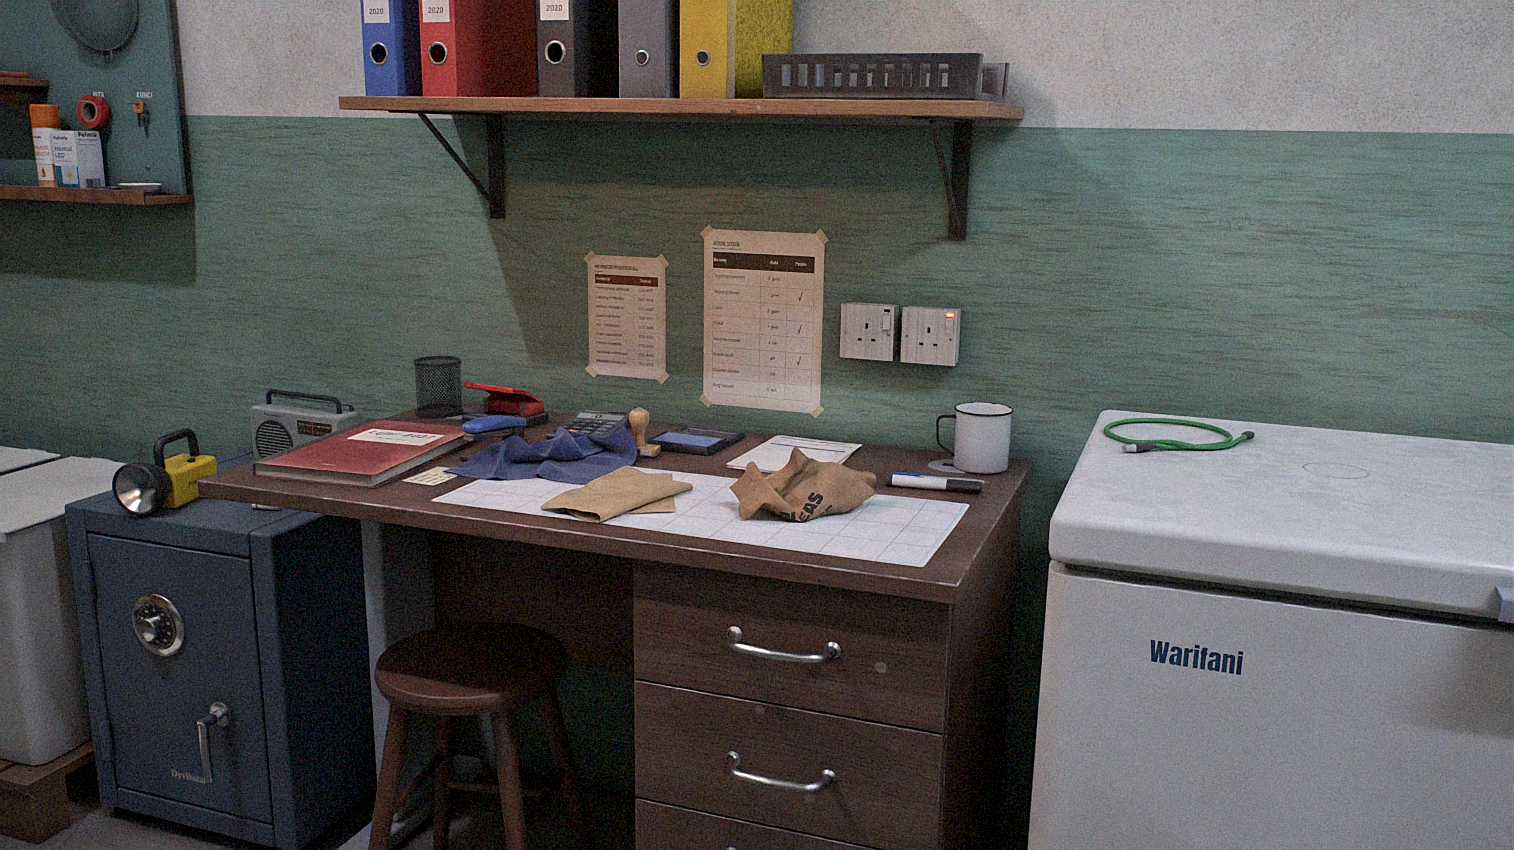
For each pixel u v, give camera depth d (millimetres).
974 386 1969
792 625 1520
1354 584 1228
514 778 1818
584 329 2189
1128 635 1322
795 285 2035
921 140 1914
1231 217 1785
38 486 2333
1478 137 1658
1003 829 2119
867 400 2036
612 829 2259
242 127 2348
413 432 1983
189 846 2185
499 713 1807
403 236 2276
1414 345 1739
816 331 2040
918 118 1630
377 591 2092
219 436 2534
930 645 1462
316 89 2273
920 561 1485
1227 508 1342
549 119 2124
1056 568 1354
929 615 1454
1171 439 1645
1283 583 1252
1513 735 1212
